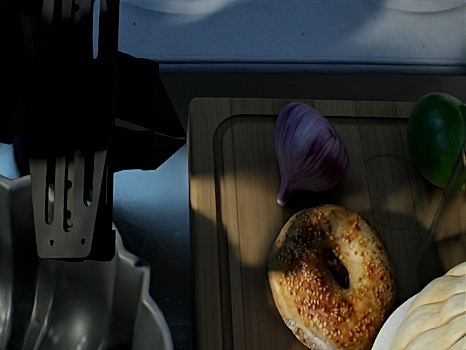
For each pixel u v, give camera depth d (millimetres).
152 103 582
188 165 757
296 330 634
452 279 544
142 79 571
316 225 649
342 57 851
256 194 706
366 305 620
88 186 757
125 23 860
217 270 668
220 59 840
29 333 677
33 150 561
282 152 680
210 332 641
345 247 647
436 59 858
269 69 846
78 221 537
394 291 632
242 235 685
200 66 841
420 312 541
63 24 556
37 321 676
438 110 689
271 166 722
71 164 562
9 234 652
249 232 687
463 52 868
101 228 540
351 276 642
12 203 636
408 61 855
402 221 701
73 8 555
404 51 863
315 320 620
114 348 650
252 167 720
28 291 679
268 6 884
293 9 884
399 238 692
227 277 668
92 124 537
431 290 550
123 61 562
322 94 827
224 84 826
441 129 683
